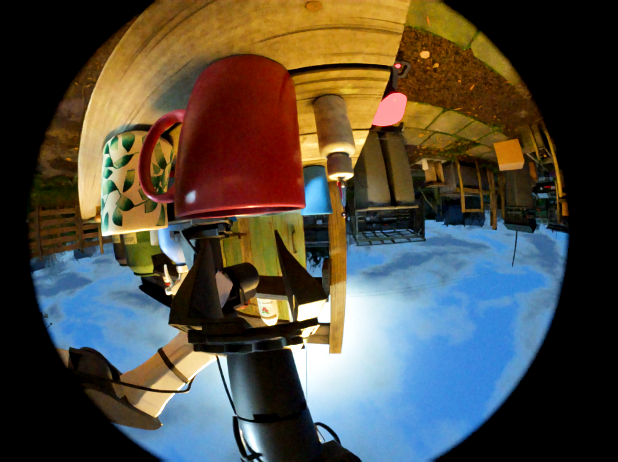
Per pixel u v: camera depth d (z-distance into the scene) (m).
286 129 0.065
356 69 0.061
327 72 0.068
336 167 0.104
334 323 0.489
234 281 0.238
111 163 0.056
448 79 0.312
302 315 0.108
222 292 0.200
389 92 0.419
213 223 0.188
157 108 0.062
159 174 0.104
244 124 0.052
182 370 0.108
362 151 1.187
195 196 0.051
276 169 0.061
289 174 0.067
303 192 0.081
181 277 0.280
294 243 1.191
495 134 0.459
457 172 1.552
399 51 0.298
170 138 0.111
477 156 1.128
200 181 0.050
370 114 0.116
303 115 0.125
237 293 0.237
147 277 1.783
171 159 0.123
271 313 0.465
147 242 0.823
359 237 7.752
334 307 0.484
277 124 0.060
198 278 0.102
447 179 1.774
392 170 1.165
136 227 0.083
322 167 0.291
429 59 0.251
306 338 0.461
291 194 0.068
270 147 0.058
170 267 0.650
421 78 0.434
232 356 0.079
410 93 0.622
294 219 1.171
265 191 0.058
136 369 0.062
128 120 0.053
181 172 0.053
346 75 0.069
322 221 8.779
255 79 0.051
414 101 0.694
